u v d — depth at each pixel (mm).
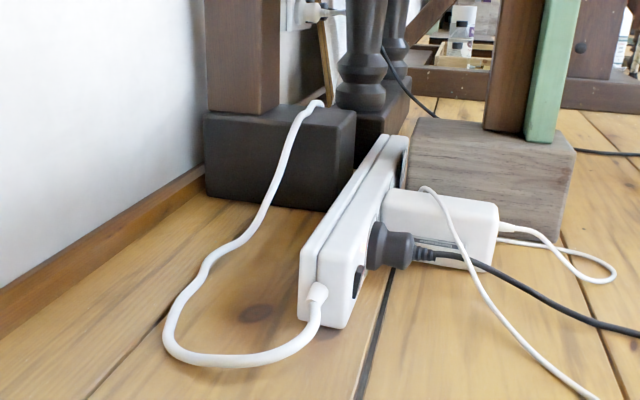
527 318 382
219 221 521
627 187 667
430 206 434
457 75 1179
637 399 307
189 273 424
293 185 545
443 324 371
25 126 358
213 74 539
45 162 381
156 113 518
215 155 556
